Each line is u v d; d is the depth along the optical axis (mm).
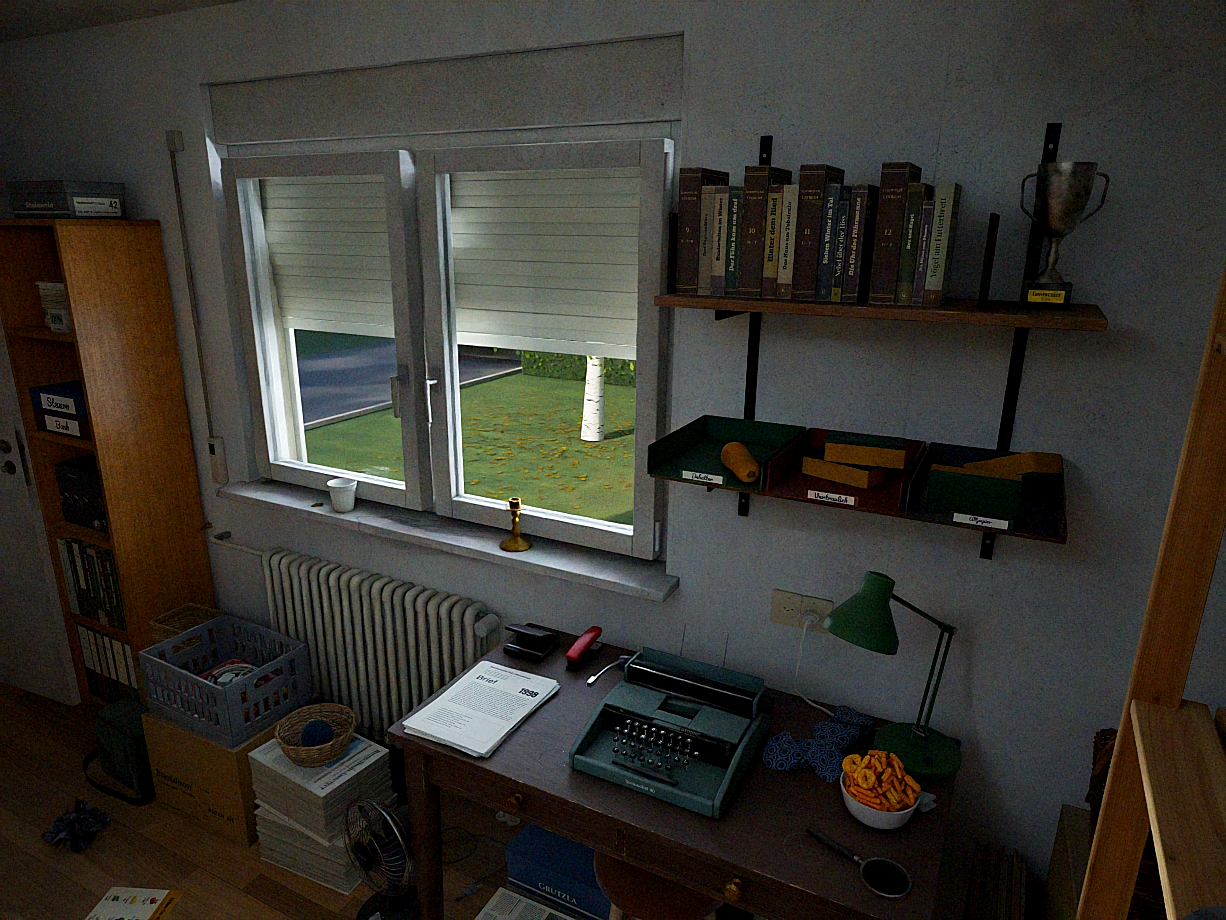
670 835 1423
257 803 2314
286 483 2789
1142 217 1431
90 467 2779
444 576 2474
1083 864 1537
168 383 2759
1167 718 840
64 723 2967
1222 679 1556
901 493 1420
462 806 2562
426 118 2119
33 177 2945
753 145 1715
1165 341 1461
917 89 1545
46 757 2778
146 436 2716
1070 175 1314
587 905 1997
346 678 2661
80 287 2460
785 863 1363
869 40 1562
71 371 2851
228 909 2169
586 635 1999
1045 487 1581
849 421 1768
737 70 1692
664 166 1831
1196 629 829
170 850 2371
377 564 2603
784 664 1997
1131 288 1465
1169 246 1423
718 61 1705
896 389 1704
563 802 1517
